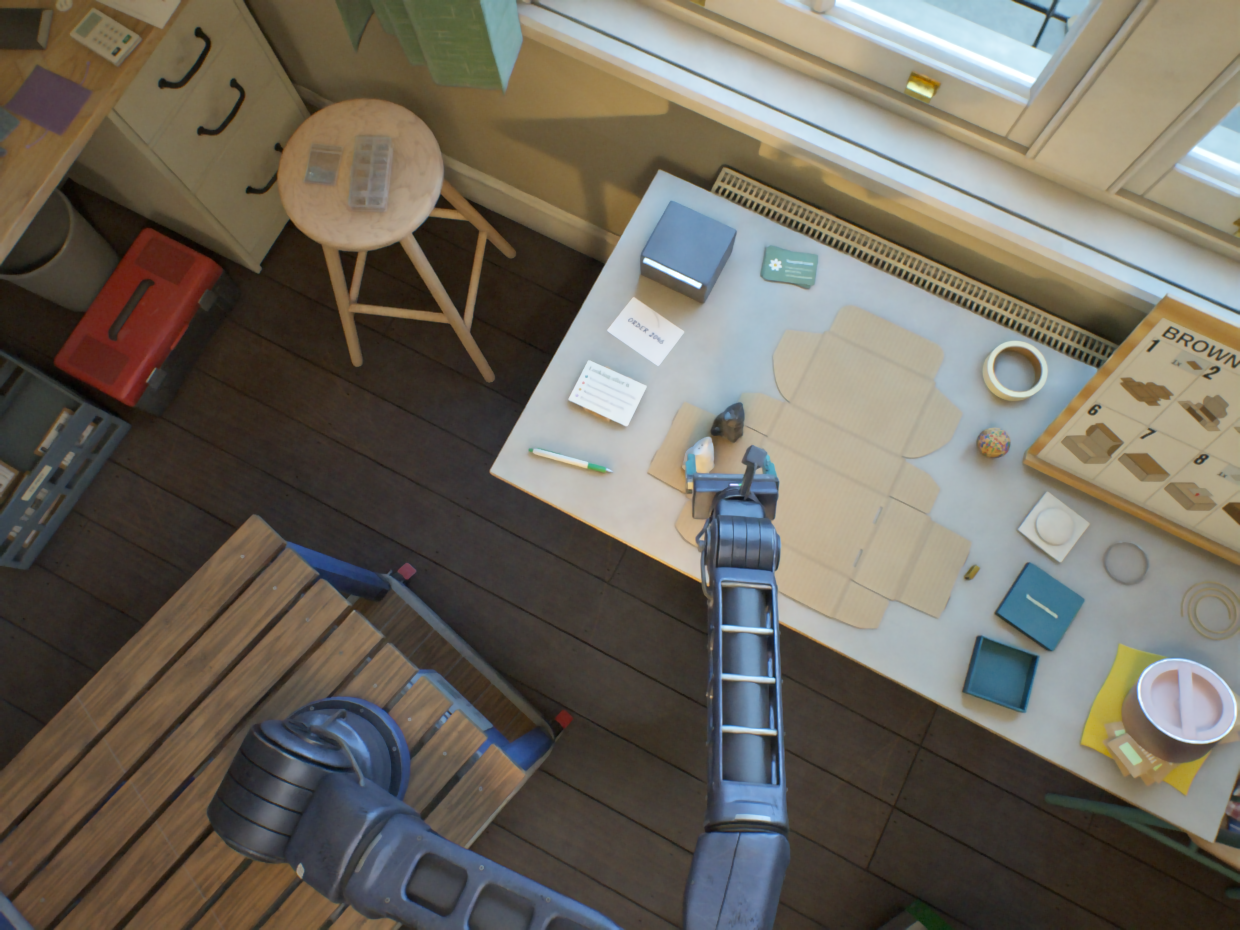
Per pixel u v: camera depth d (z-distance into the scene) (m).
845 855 2.028
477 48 1.374
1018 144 1.412
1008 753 2.069
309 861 0.980
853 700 2.101
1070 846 2.022
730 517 1.117
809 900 2.008
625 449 1.461
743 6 1.427
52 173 1.605
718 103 1.468
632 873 2.027
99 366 2.124
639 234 1.543
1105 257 1.394
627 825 2.050
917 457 1.449
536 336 2.312
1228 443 1.271
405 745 1.278
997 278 1.598
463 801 1.272
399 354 2.309
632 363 1.493
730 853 0.887
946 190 1.424
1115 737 1.331
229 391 2.296
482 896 0.925
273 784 1.017
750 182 1.627
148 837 1.270
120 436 2.260
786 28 1.425
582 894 2.020
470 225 2.384
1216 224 1.363
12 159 1.610
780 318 1.505
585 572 2.178
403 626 1.999
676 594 2.162
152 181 1.991
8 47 1.652
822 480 1.440
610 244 2.223
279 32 2.086
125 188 2.197
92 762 1.294
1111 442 1.348
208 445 2.266
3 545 2.207
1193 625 1.381
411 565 2.190
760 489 1.210
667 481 1.445
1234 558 1.378
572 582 2.173
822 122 1.454
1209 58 1.103
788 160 1.580
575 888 2.023
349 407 2.281
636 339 1.501
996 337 1.491
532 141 1.973
